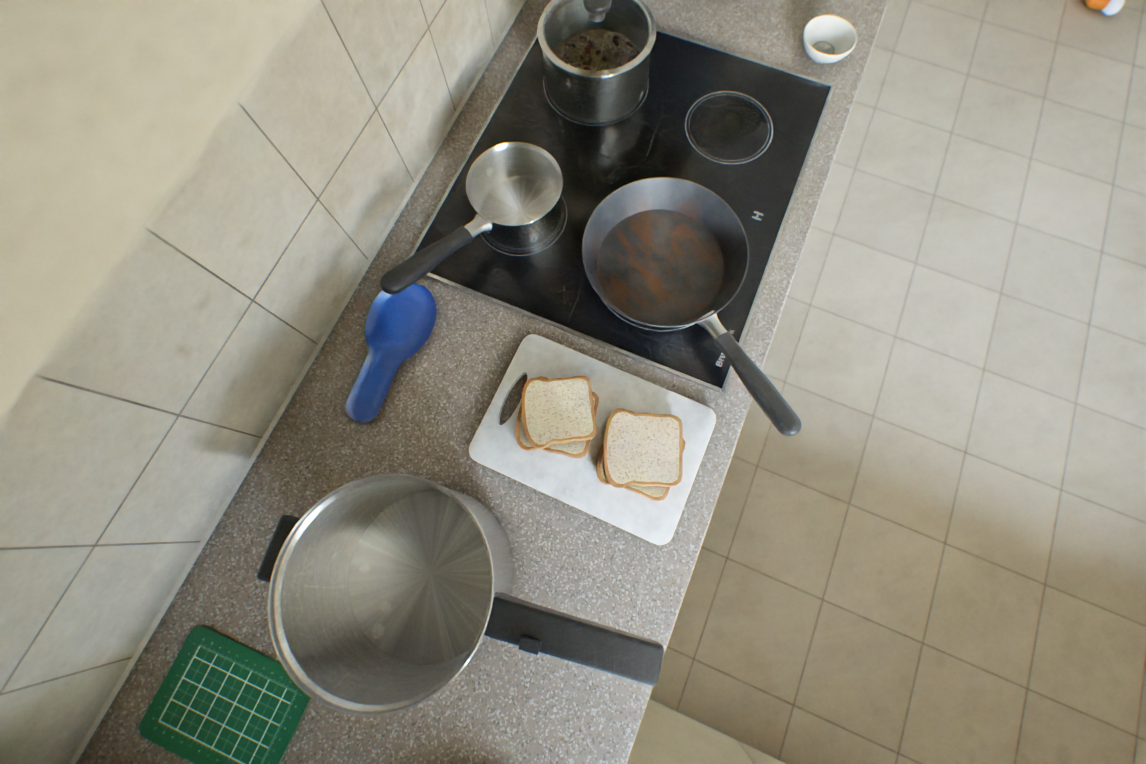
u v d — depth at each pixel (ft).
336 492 1.709
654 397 2.290
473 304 2.457
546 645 1.598
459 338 2.410
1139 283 5.688
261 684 2.017
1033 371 5.424
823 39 2.840
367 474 2.243
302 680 1.563
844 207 5.973
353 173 2.183
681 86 2.775
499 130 2.706
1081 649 4.708
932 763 4.474
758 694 4.627
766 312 2.435
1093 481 5.113
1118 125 6.255
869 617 4.792
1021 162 6.122
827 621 4.785
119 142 0.388
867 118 6.307
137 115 0.393
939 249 5.818
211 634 2.067
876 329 5.563
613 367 2.330
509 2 2.836
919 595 4.841
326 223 2.144
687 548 2.151
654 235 2.513
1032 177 6.065
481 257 2.506
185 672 2.030
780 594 4.851
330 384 2.354
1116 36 6.626
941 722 4.558
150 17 0.376
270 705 1.997
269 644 2.063
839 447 5.221
